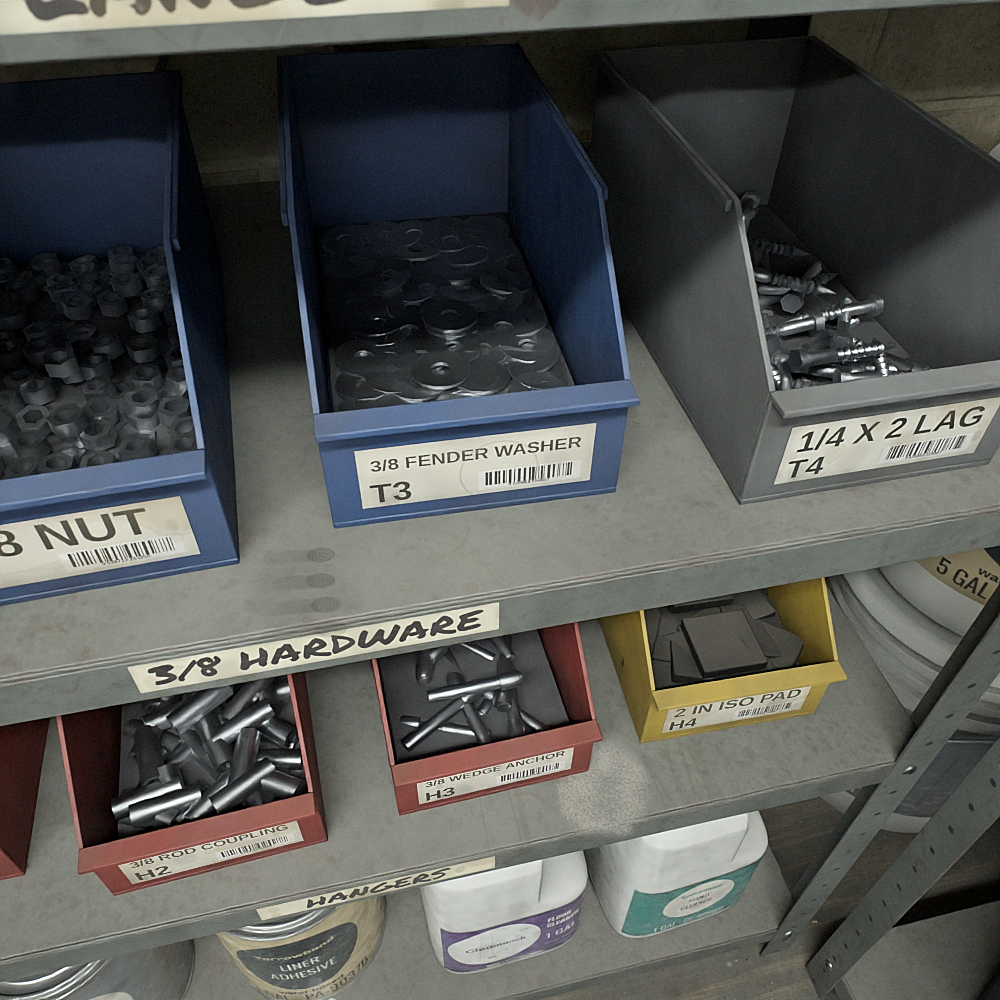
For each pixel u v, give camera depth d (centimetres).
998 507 42.3
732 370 40.7
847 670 68.7
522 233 55.6
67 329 48.8
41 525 34.7
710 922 89.4
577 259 43.2
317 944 74.0
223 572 38.8
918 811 99.6
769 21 67.3
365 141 54.5
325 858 57.7
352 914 75.9
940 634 80.9
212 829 52.0
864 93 49.2
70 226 52.8
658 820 60.7
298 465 43.9
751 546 40.3
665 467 44.1
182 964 82.6
